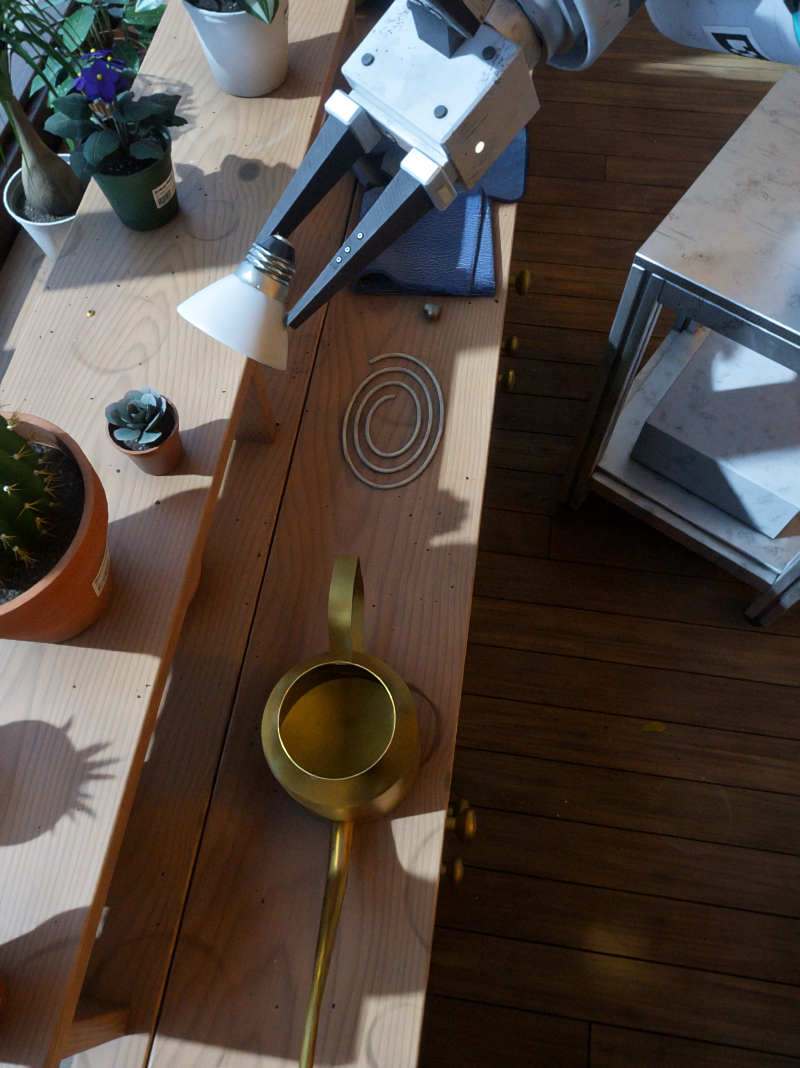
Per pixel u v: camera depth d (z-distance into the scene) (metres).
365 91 0.401
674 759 1.218
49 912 0.468
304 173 0.419
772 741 1.226
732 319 0.871
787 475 1.142
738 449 1.163
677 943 1.111
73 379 0.636
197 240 0.698
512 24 0.377
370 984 0.588
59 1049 0.447
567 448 1.463
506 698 1.266
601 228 1.696
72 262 0.690
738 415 1.188
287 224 0.428
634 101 1.867
